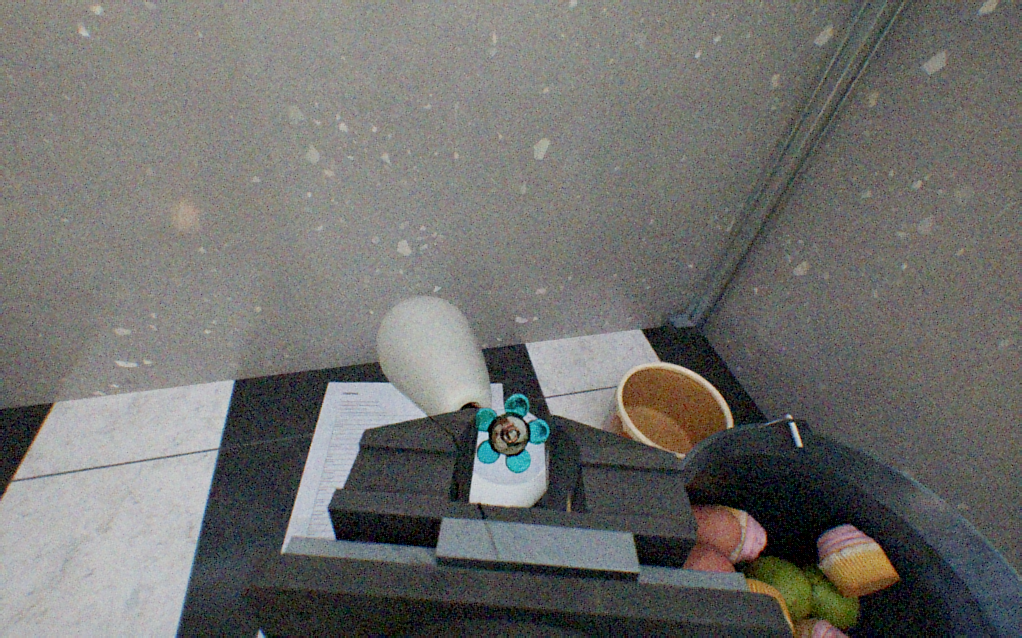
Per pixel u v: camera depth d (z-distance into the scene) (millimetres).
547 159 558
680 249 739
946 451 500
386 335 267
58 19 360
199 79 412
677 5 463
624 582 80
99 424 638
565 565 82
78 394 656
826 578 456
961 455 486
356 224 561
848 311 592
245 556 534
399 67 444
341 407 693
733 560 479
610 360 814
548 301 755
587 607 76
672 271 775
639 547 92
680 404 678
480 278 679
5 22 354
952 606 399
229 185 488
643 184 622
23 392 629
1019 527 446
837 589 441
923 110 485
